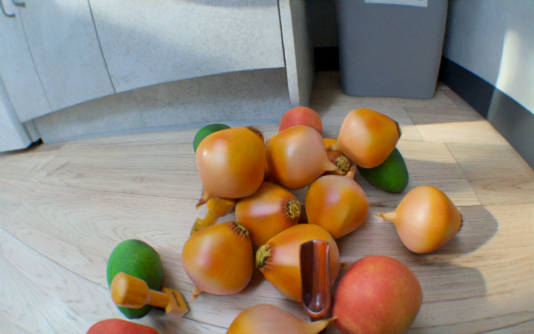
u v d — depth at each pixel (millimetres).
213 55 440
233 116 591
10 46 457
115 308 232
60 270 274
